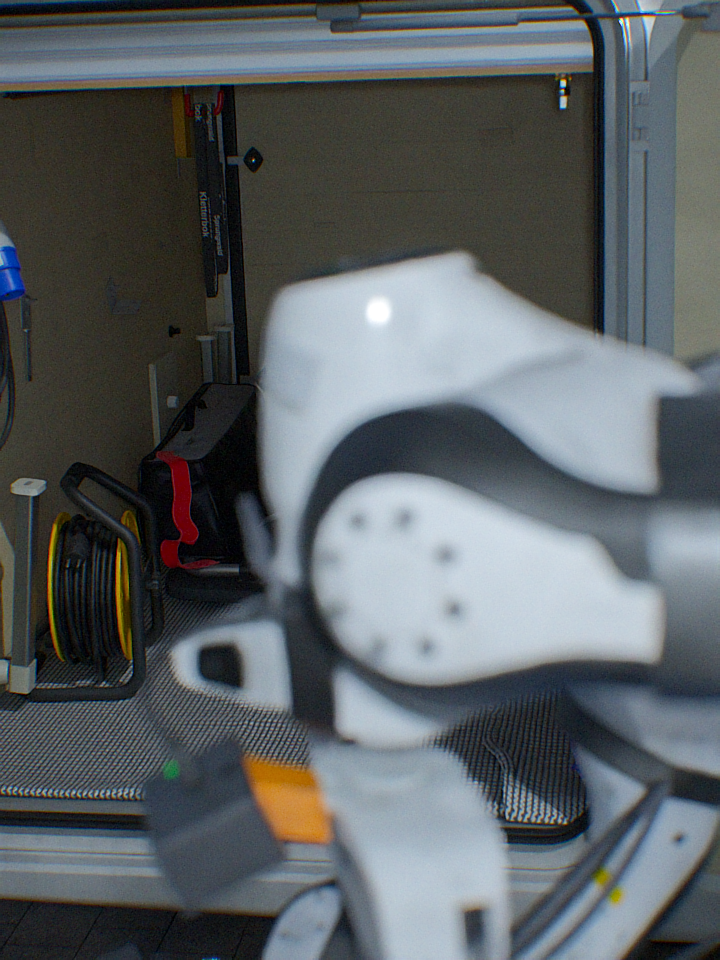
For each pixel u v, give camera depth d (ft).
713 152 6.868
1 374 9.463
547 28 7.420
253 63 7.648
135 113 13.081
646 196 7.257
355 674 2.055
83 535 10.003
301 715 2.106
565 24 7.404
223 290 15.278
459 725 9.458
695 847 3.031
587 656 1.585
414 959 1.950
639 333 7.411
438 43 7.509
